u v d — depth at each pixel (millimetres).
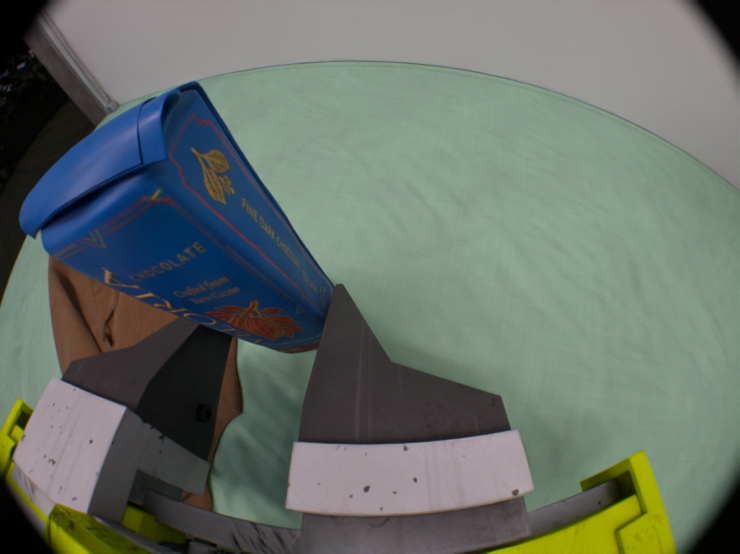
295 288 62
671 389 86
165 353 56
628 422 86
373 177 157
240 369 121
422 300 125
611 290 114
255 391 116
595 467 82
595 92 162
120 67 243
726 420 63
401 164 159
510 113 172
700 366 84
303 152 173
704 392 77
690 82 92
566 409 96
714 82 73
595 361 102
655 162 145
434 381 50
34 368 132
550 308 116
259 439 106
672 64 93
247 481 98
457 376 110
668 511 55
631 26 92
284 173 167
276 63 241
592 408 94
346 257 138
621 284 114
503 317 117
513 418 99
